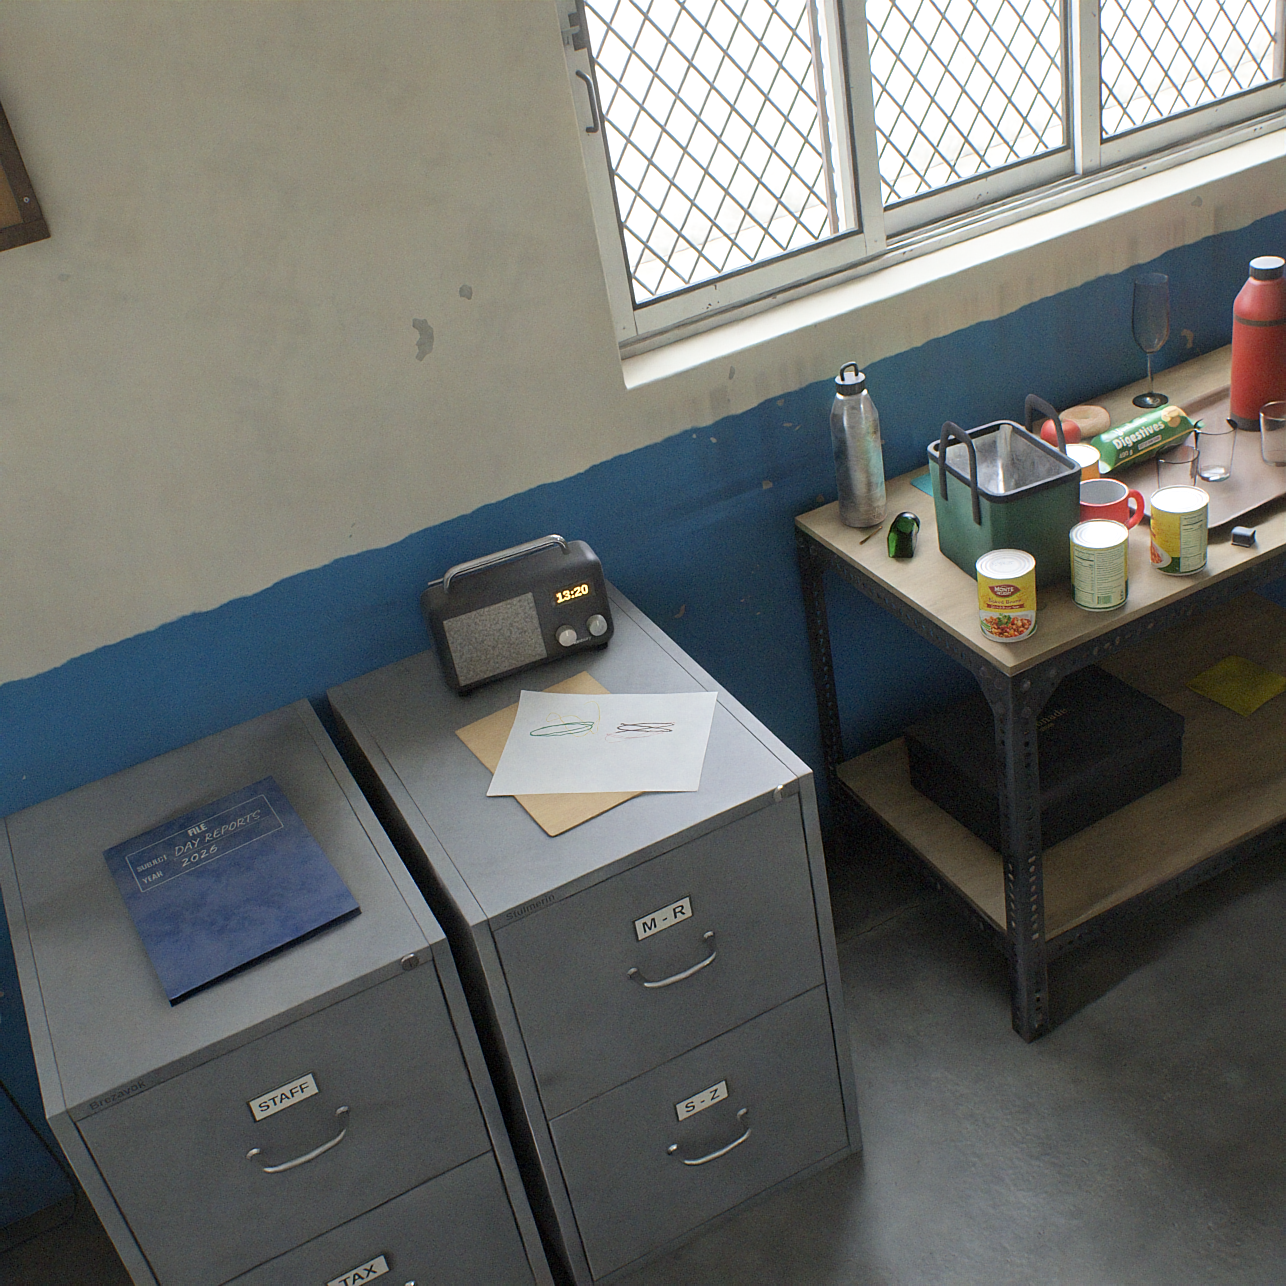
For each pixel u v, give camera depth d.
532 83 2.087
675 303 2.443
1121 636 2.147
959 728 2.626
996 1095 2.373
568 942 1.907
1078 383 2.725
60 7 1.810
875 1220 2.226
